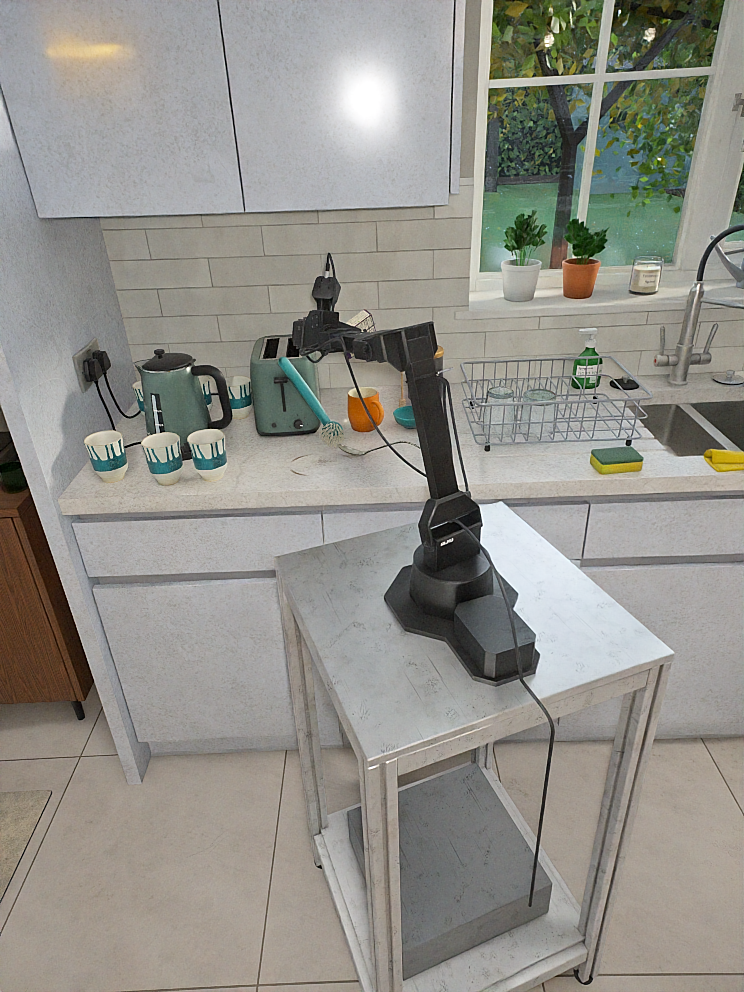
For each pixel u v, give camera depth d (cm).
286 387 160.7
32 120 132.2
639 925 152.1
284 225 173.8
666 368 195.0
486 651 91.1
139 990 144.8
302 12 124.1
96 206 139.8
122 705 175.3
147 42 126.1
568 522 150.9
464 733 87.7
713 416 189.5
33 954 151.8
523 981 130.9
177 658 169.8
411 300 183.9
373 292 182.6
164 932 154.2
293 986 143.9
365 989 130.6
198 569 156.0
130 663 170.4
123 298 182.6
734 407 188.2
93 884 164.3
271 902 158.7
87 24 124.8
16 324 130.4
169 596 159.8
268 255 177.5
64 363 149.6
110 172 136.7
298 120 132.5
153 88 129.7
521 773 186.2
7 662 188.2
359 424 166.5
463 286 182.2
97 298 169.1
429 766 189.0
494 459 152.9
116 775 190.5
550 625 103.2
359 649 100.0
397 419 167.2
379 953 105.2
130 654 168.8
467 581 100.6
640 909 155.0
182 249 176.5
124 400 184.1
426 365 96.6
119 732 177.1
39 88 129.6
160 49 126.7
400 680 94.3
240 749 195.0
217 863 167.3
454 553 102.8
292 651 128.8
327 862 152.0
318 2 123.4
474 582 101.1
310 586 113.7
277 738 193.3
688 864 163.6
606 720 183.4
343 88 129.9
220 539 151.9
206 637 166.5
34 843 174.2
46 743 201.4
